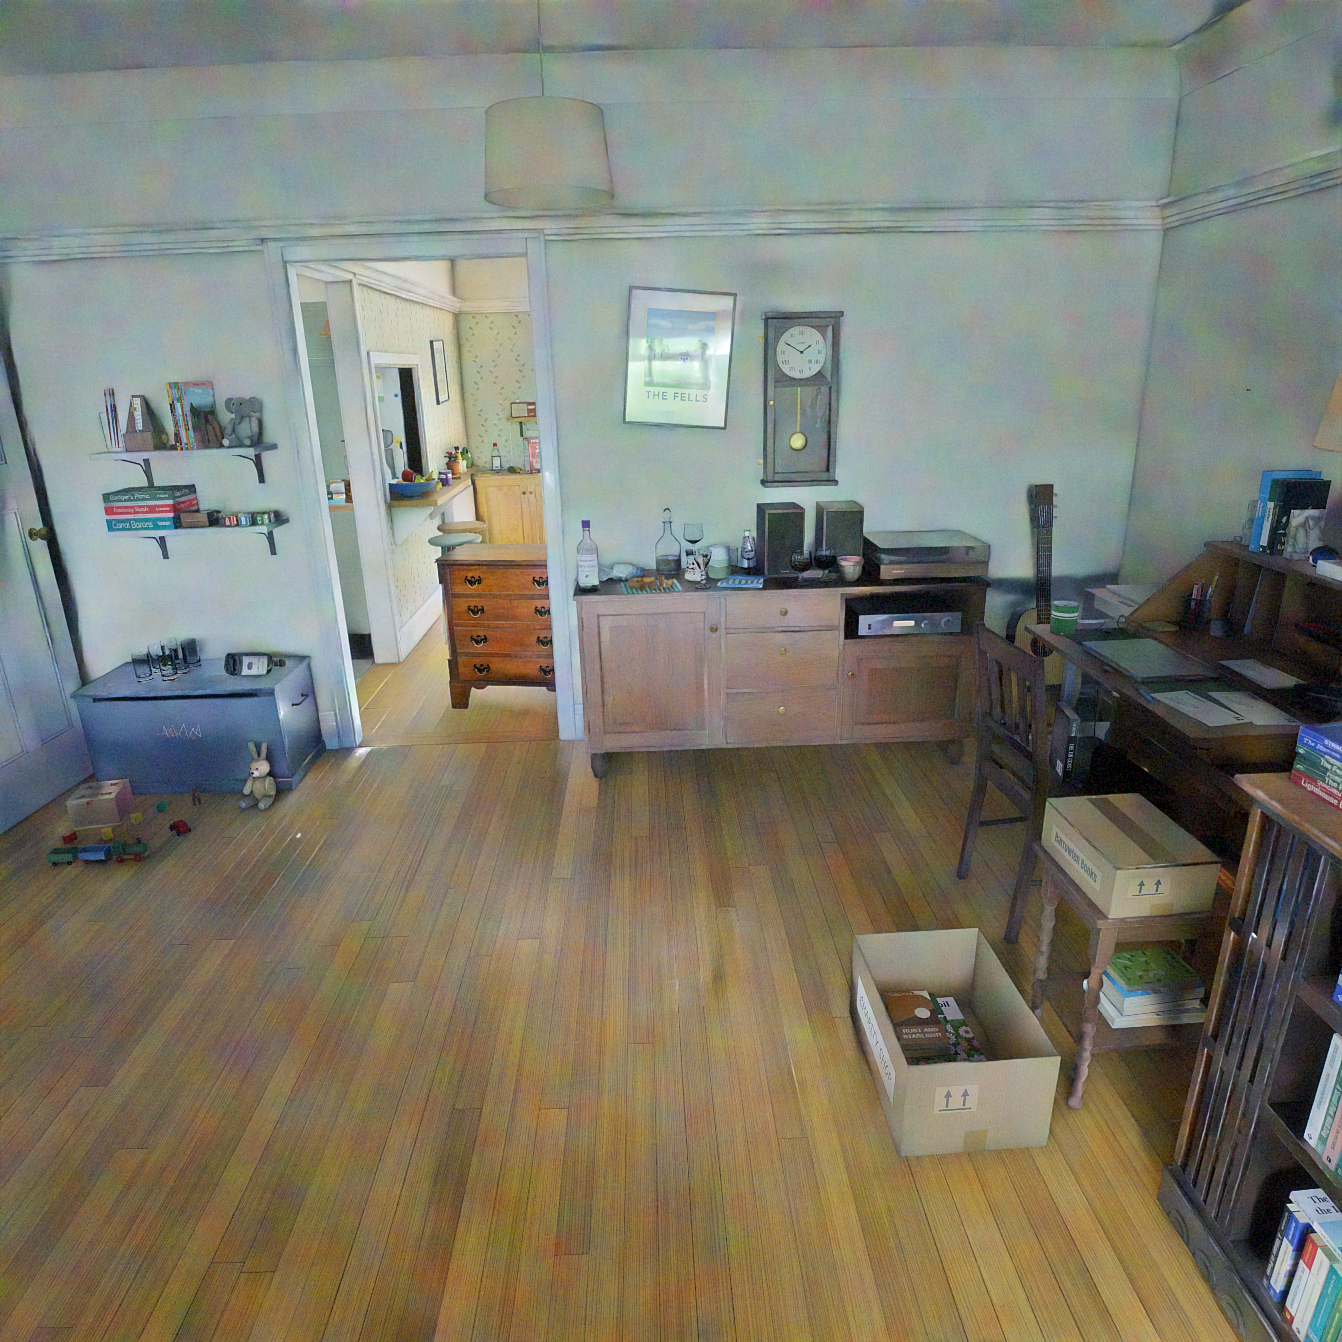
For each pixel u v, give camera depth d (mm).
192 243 3300
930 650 3464
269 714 3498
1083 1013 1878
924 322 3500
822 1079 2062
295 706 3671
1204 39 2980
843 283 3445
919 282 3451
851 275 3436
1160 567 3542
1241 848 2352
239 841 3207
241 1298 1585
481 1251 1670
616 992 2376
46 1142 1925
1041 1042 1864
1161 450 3500
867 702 3528
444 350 6548
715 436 3620
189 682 3533
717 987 2384
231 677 3578
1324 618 2558
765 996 2344
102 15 2560
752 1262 1635
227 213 3296
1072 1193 1749
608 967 2477
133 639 3820
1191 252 3243
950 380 3575
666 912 2723
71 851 3097
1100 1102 1966
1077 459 3693
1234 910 1468
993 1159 1834
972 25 2881
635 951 2543
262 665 3550
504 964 2501
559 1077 2091
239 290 3384
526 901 2799
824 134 3273
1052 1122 1919
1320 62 2562
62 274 3343
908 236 3396
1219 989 1514
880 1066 1979
